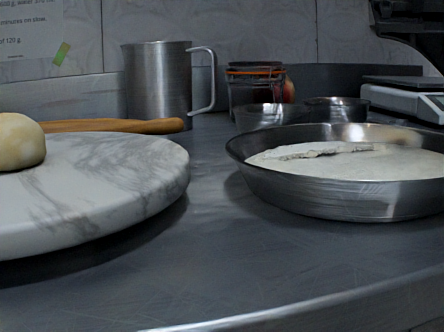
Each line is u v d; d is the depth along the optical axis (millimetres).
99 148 398
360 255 253
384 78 790
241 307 207
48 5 767
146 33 835
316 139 482
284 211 332
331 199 293
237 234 293
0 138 313
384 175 384
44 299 212
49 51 789
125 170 319
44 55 788
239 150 412
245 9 877
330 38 942
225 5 864
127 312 203
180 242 283
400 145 451
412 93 705
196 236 292
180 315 201
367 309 218
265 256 260
